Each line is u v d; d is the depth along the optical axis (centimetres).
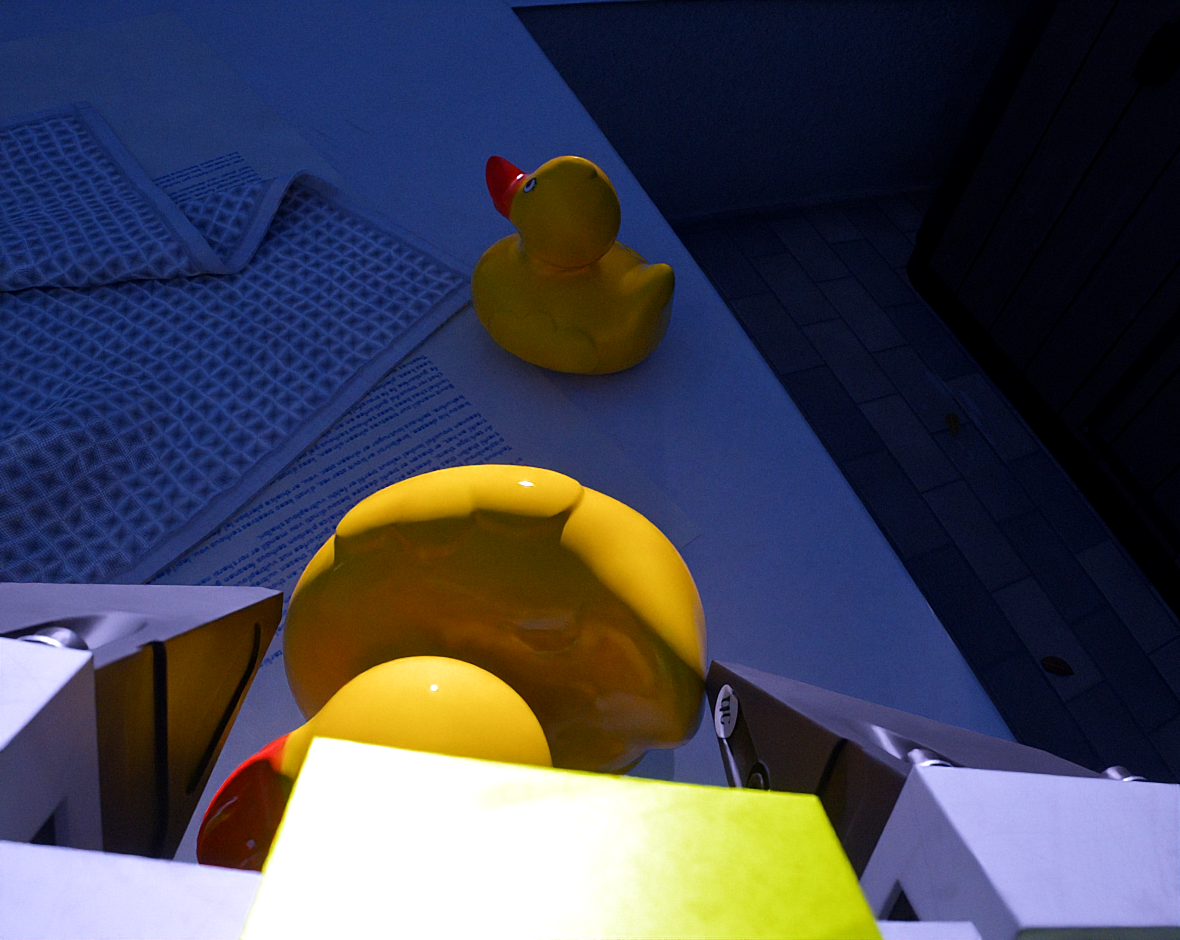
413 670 11.6
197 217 33.5
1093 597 125.7
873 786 8.0
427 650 13.4
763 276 154.5
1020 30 119.9
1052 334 132.7
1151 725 114.4
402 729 10.7
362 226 35.9
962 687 28.3
